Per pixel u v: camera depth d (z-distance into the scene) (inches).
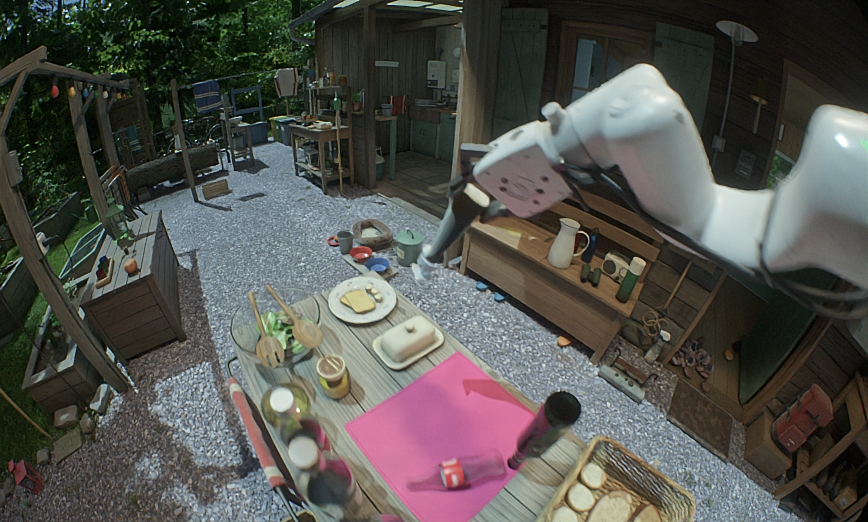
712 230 5.67
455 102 191.85
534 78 59.05
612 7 37.35
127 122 156.95
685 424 39.29
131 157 145.56
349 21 138.92
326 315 31.37
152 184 150.84
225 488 35.49
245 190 148.80
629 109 5.48
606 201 57.29
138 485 30.07
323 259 93.45
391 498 16.28
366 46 106.70
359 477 17.53
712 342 57.74
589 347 62.90
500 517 14.66
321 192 143.40
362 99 171.19
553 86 59.74
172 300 62.74
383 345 26.90
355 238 104.51
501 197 13.82
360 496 13.97
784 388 22.86
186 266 89.15
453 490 16.67
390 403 22.87
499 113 70.77
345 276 86.31
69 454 27.03
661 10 29.03
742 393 38.40
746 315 64.47
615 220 58.95
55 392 32.91
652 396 48.42
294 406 12.89
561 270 60.07
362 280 35.45
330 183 153.92
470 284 84.40
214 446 41.56
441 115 178.49
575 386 54.69
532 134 10.66
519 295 72.39
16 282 51.07
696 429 37.32
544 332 68.17
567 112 9.54
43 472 19.68
